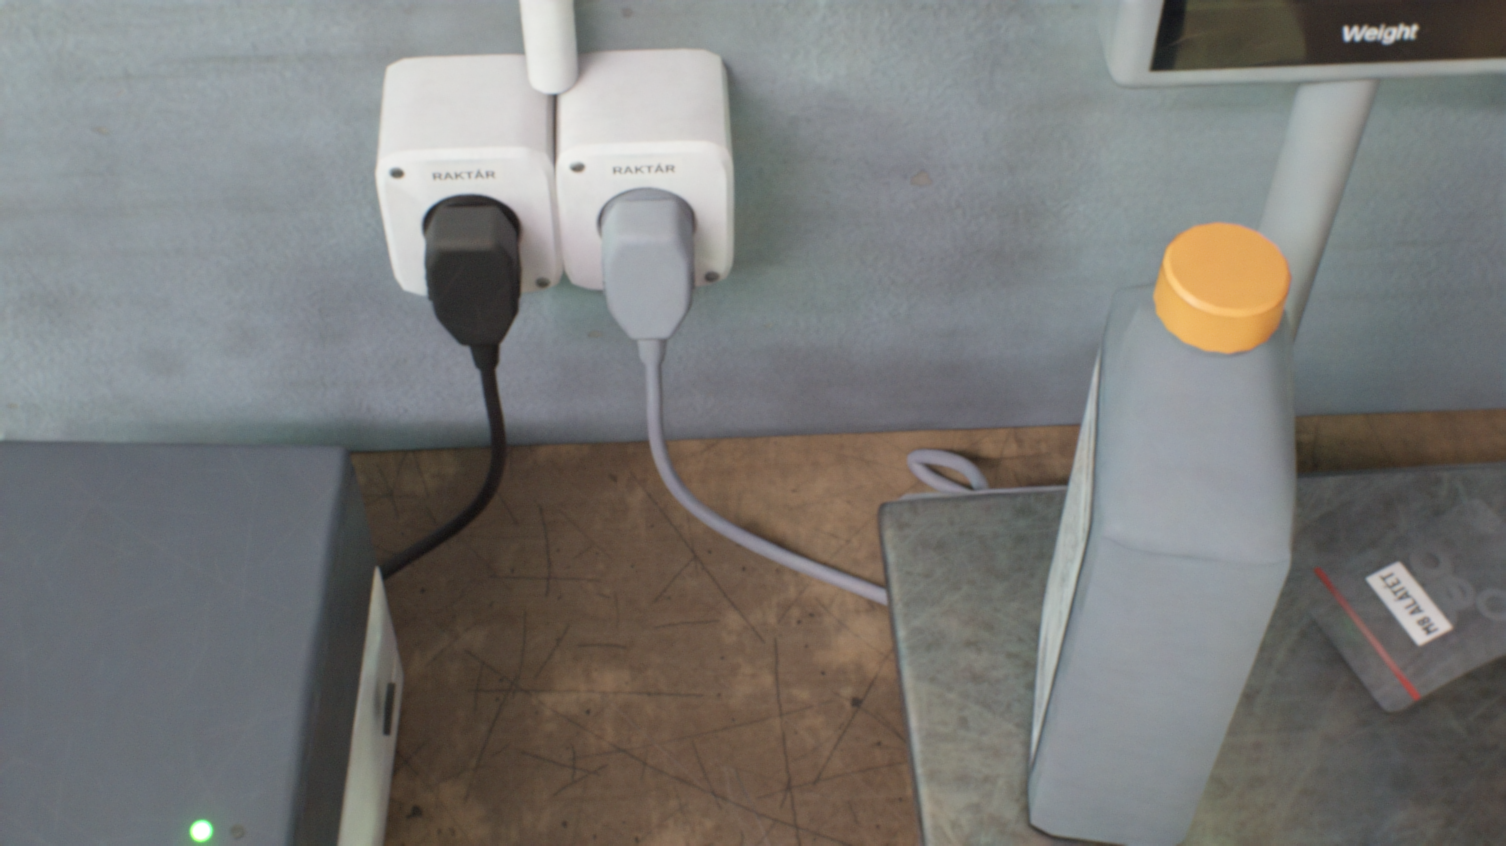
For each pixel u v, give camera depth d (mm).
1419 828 770
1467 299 969
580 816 886
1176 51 688
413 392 980
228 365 957
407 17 798
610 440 1018
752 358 974
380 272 912
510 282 803
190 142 844
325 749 739
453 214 794
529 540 976
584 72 811
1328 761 787
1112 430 636
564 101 805
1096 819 748
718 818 886
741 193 886
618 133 789
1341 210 915
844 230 908
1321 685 809
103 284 908
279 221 883
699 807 889
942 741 791
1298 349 992
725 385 989
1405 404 1031
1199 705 677
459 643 940
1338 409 1032
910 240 915
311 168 860
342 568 768
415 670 931
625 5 800
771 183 882
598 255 830
